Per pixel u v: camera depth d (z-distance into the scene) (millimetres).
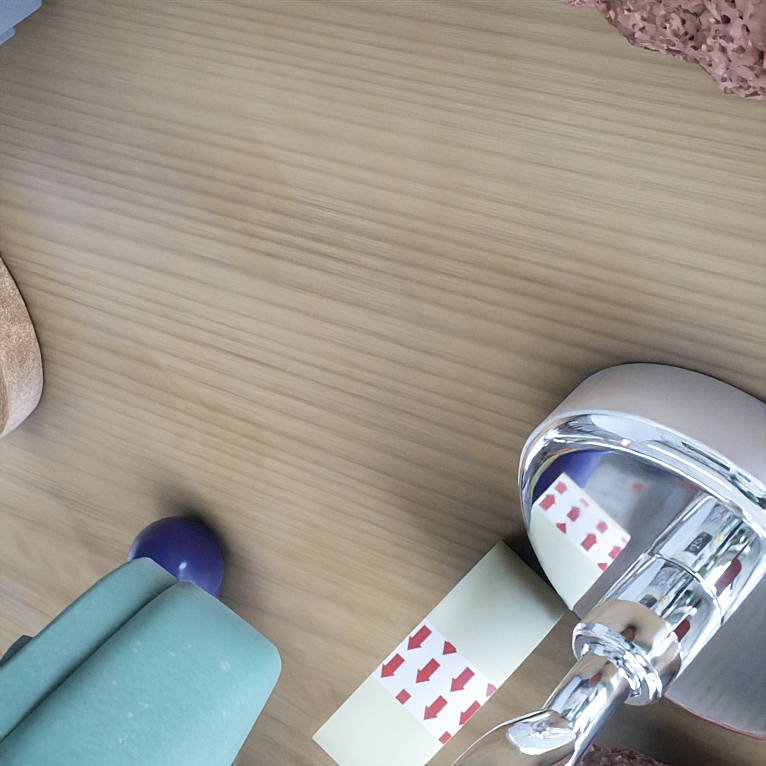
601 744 442
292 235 389
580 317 343
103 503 546
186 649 117
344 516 453
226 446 471
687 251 313
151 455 503
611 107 303
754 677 347
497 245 346
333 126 356
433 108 333
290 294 404
